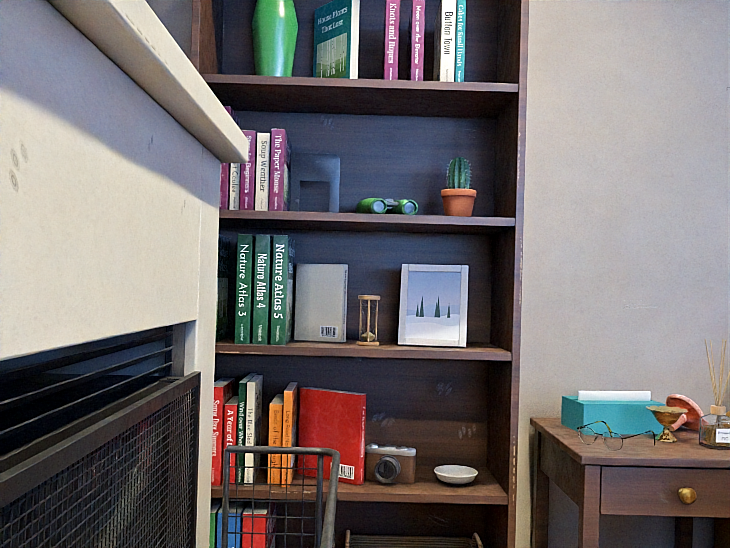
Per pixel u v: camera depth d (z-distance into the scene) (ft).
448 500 5.550
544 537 6.304
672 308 6.560
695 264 6.566
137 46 2.440
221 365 6.431
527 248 6.548
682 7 6.588
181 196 3.662
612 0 6.581
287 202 6.019
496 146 6.418
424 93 5.704
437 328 5.894
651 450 5.222
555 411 6.537
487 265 6.470
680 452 5.182
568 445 5.318
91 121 2.407
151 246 3.151
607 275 6.555
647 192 6.567
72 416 2.636
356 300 6.452
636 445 5.380
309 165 6.001
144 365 4.111
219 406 5.622
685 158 6.575
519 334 5.553
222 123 3.845
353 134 6.467
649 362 6.552
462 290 5.921
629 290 6.556
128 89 2.780
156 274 3.243
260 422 6.037
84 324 2.395
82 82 2.320
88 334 2.433
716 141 6.580
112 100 2.605
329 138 6.464
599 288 6.553
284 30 5.857
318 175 6.001
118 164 2.689
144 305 3.071
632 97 6.574
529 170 6.556
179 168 3.605
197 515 4.263
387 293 6.456
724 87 6.586
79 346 4.108
